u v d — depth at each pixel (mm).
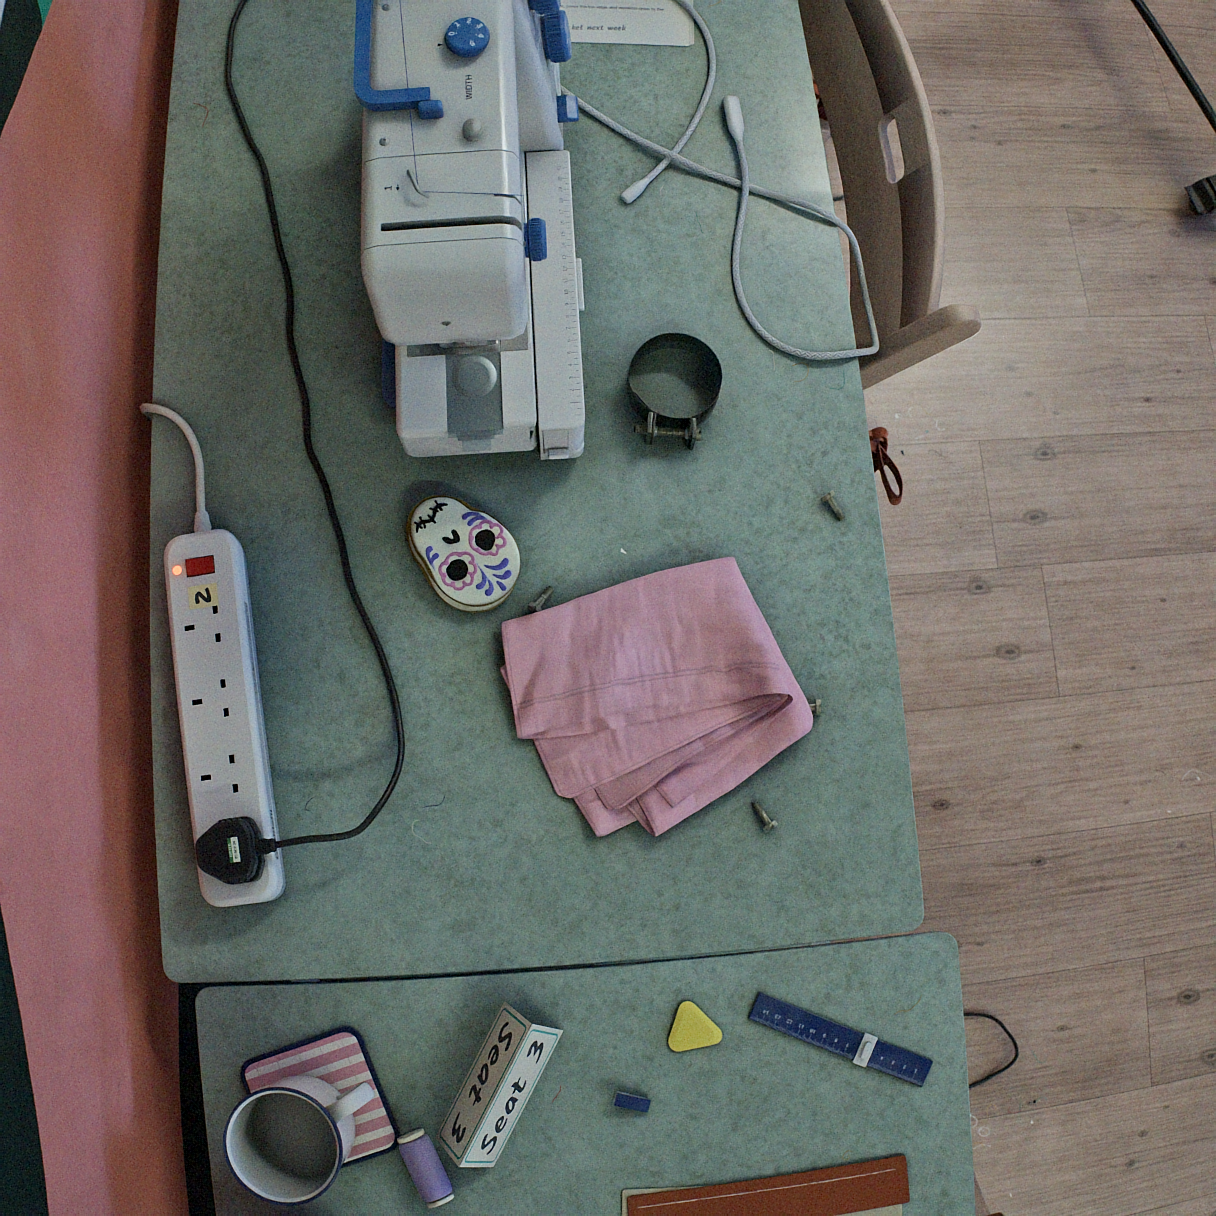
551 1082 918
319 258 1055
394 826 956
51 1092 764
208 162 1074
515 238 748
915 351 1066
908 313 1079
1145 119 1946
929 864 1685
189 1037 1090
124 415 1067
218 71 1095
